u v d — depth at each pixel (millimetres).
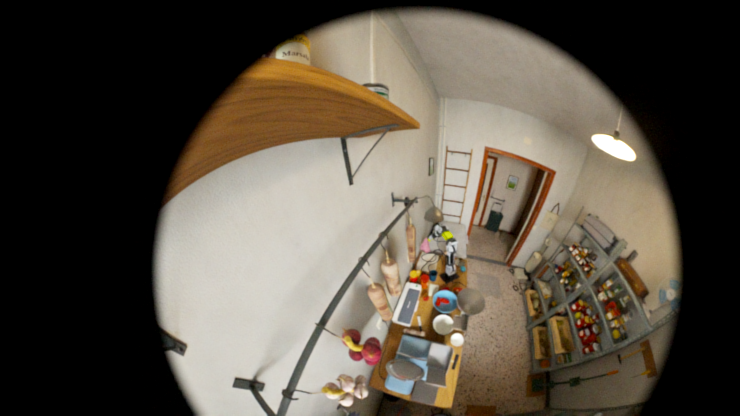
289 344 205
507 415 805
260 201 112
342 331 426
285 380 168
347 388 234
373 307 669
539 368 1116
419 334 905
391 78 195
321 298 316
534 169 2028
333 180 260
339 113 85
